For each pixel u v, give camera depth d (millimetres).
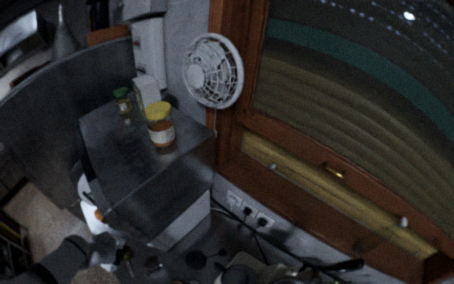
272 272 420
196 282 465
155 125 362
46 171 427
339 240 430
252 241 686
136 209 295
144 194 300
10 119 176
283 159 641
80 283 596
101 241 327
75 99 486
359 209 477
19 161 255
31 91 255
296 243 604
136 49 551
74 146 565
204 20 348
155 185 320
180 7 364
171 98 657
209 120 523
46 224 848
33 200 943
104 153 327
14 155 222
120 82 663
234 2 268
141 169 312
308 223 495
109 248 320
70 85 434
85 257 184
